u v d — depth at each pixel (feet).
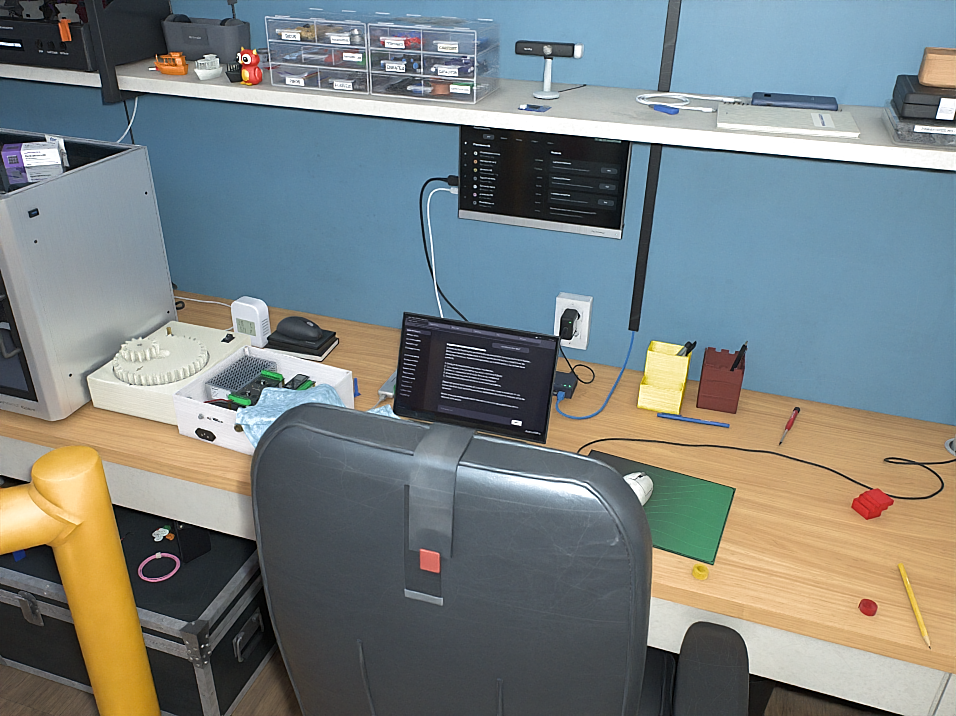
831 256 5.250
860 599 4.105
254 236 6.646
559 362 6.148
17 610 6.342
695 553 4.354
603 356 6.109
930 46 4.572
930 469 5.038
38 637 6.425
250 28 5.833
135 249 5.676
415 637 2.508
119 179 5.421
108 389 5.375
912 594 4.108
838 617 3.999
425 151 5.824
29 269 4.852
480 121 4.604
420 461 2.199
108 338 5.574
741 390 5.836
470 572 2.296
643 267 5.648
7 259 4.753
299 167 6.218
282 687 6.642
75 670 6.473
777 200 5.200
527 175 5.594
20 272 4.813
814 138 4.128
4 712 6.425
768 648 4.168
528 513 2.162
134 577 6.199
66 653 6.400
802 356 5.613
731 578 4.213
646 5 4.935
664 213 5.471
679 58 5.009
